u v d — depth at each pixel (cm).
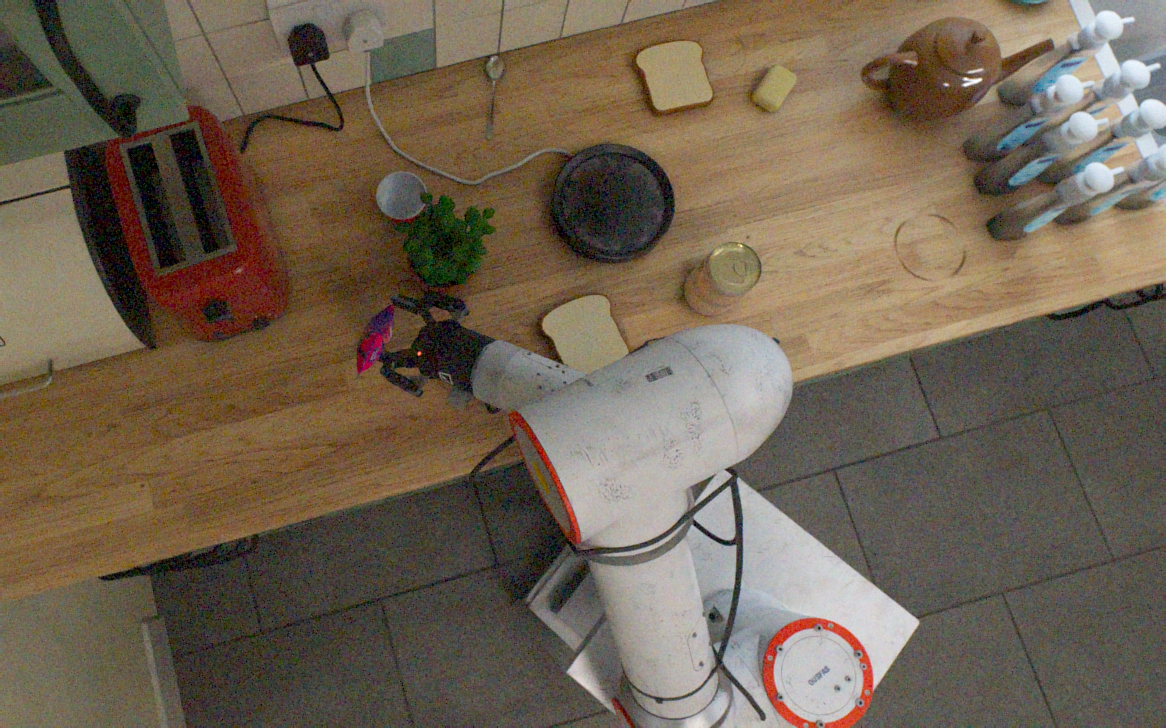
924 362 207.7
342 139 120.0
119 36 53.4
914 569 197.6
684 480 60.2
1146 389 206.9
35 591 107.1
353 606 195.2
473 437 111.6
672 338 62.8
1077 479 202.6
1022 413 205.4
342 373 113.1
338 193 118.3
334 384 112.8
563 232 115.3
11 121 58.9
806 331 114.9
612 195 116.9
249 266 96.8
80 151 102.9
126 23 52.5
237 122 120.4
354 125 120.4
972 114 121.7
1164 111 103.3
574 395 60.7
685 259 116.8
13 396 106.7
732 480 64.4
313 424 111.7
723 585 104.9
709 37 123.8
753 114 121.4
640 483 58.6
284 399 112.4
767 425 60.7
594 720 190.3
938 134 121.0
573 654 105.5
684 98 120.3
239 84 112.5
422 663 192.5
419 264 102.5
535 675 192.2
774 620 87.4
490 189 118.6
